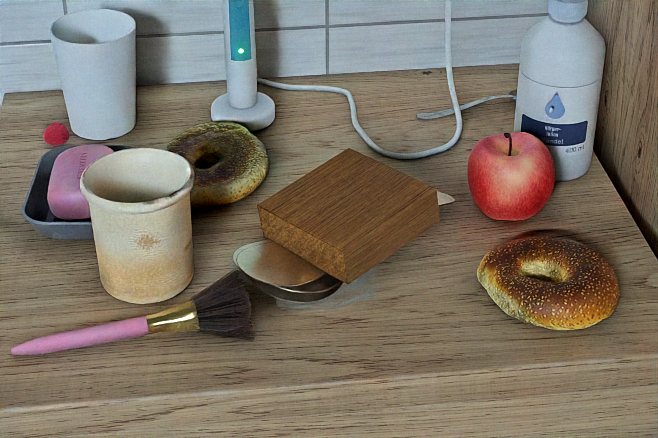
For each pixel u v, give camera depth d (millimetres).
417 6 1242
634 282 971
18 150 1140
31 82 1235
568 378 899
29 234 1027
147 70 1243
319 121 1184
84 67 1106
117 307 945
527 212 1021
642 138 1085
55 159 1094
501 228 1033
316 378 877
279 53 1251
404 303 949
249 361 892
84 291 962
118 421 868
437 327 925
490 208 1026
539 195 1011
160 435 896
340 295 957
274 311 941
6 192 1080
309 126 1176
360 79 1256
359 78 1258
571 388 905
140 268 926
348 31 1248
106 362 892
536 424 936
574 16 1026
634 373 904
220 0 1213
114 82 1122
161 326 904
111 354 899
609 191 1081
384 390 883
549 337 915
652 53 1048
